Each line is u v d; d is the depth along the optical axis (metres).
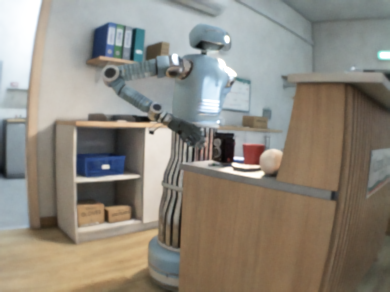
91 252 1.968
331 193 0.863
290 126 0.964
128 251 2.063
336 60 5.079
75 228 2.064
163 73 1.469
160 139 2.511
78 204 2.239
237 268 1.131
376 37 4.420
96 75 2.527
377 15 4.227
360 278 1.381
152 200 2.514
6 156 3.908
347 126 0.832
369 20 4.469
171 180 1.614
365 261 1.380
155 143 2.480
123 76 1.423
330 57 5.164
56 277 1.538
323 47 5.251
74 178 2.033
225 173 1.171
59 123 2.236
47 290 1.376
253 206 1.078
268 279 1.025
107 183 2.695
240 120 3.976
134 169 2.514
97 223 2.288
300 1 4.446
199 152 1.603
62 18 2.217
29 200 2.205
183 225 1.352
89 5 2.369
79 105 2.455
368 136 1.036
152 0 2.825
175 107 1.601
